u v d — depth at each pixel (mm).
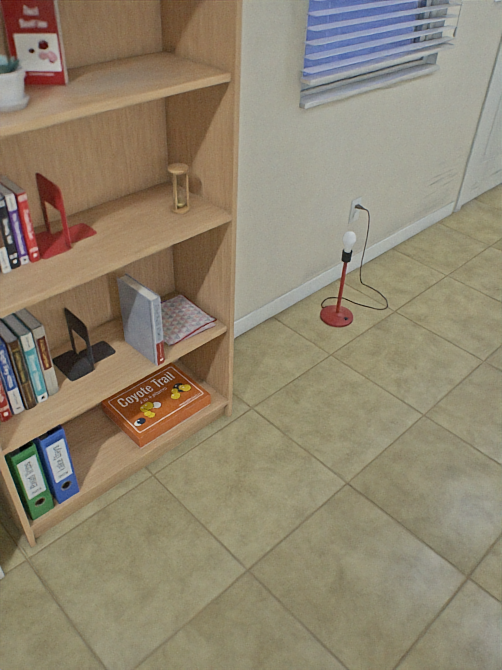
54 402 1574
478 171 3417
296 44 1895
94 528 1747
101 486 1814
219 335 1915
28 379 1498
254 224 2201
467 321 2609
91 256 1406
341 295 2518
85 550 1690
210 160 1563
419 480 1924
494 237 3217
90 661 1452
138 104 1545
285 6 1783
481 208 3489
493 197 3614
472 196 3534
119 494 1844
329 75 2000
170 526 1762
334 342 2463
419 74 2439
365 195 2657
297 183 2262
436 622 1557
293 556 1699
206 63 1414
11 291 1285
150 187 1708
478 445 2048
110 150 1555
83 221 1538
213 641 1502
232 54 1338
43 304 1648
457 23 2341
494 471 1961
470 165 3259
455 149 3068
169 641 1498
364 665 1467
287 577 1647
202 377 2129
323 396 2214
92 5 1327
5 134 1063
